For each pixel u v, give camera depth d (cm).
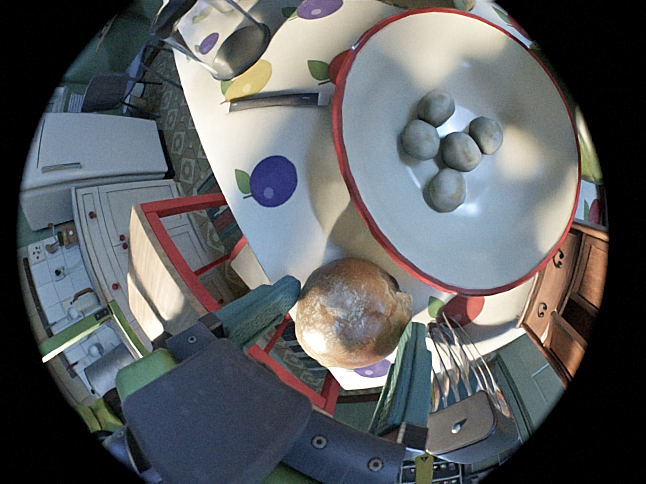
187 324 25.1
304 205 15.0
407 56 7.1
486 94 6.9
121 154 70.0
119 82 46.0
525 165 7.0
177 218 105.5
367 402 113.3
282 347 131.6
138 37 58.5
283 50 11.5
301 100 12.1
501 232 8.8
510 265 7.1
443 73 7.6
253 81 13.1
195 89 15.1
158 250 22.9
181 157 113.7
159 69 100.2
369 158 10.5
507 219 8.6
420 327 8.8
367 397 118.1
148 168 89.4
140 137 85.1
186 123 104.7
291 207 15.4
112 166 63.7
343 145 7.5
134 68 53.2
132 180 84.4
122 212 69.2
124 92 56.7
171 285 23.1
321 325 10.7
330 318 10.6
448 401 5.4
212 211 115.0
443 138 10.1
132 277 31.3
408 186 11.6
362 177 9.2
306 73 11.8
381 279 11.7
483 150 8.3
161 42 84.6
